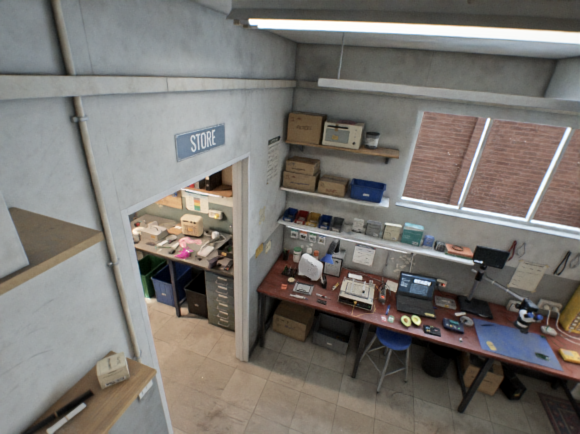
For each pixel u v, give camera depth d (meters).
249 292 2.538
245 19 0.971
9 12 0.634
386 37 1.711
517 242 2.405
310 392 2.659
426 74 2.187
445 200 5.630
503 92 2.080
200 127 1.397
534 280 2.539
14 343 0.791
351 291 2.564
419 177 5.612
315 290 2.742
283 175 2.657
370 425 2.432
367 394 2.677
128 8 0.909
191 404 2.484
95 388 1.000
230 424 2.364
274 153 2.415
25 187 0.742
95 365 1.076
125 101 0.974
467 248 2.547
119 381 1.025
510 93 2.069
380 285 2.717
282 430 2.352
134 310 1.224
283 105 2.384
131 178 1.067
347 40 1.990
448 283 2.816
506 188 5.206
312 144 2.425
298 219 2.909
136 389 1.009
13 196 0.721
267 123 2.150
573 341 2.372
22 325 0.803
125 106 0.978
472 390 2.427
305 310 3.230
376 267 2.996
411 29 0.887
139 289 1.227
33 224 0.652
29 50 0.687
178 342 3.041
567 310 2.506
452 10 0.835
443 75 2.155
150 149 1.126
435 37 1.556
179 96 1.215
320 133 2.389
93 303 1.018
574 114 1.975
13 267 0.499
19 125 0.701
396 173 2.554
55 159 0.799
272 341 3.142
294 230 3.084
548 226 2.424
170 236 3.254
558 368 2.120
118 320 1.148
